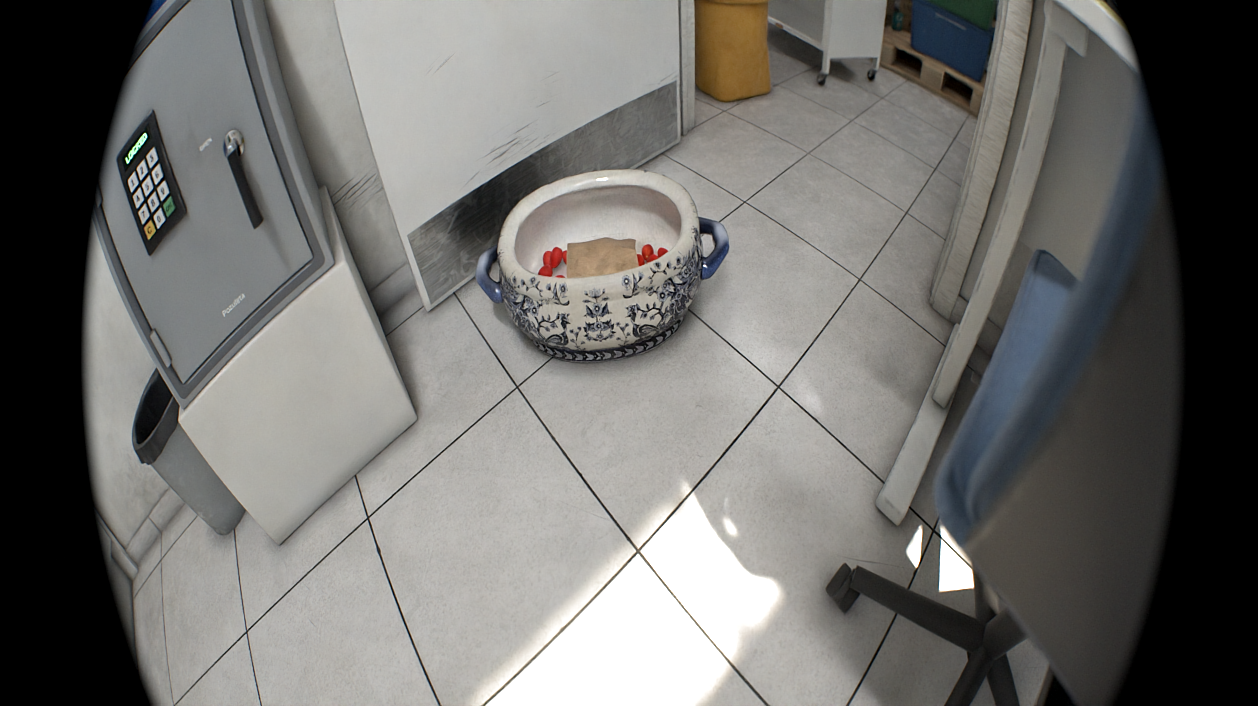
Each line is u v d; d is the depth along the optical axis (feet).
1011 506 0.546
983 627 1.523
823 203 4.213
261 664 1.913
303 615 2.159
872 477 2.513
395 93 2.674
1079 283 0.408
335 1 2.055
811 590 2.181
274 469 2.237
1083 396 0.372
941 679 1.747
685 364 3.153
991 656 1.426
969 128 5.518
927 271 3.560
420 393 3.176
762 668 1.984
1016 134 2.120
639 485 2.649
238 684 1.786
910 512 2.340
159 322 1.357
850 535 2.325
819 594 2.161
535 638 2.158
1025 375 0.982
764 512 2.477
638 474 2.692
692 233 2.944
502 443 2.882
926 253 3.708
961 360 2.316
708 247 3.885
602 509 2.576
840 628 2.036
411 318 3.677
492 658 2.094
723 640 2.092
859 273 3.583
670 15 4.082
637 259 3.392
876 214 4.086
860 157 4.779
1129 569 0.303
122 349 1.731
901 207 4.157
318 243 2.027
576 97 3.808
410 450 2.884
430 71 2.791
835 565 2.239
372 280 3.579
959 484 0.871
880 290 3.449
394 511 2.613
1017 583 0.563
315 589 2.271
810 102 5.733
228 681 1.775
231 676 1.804
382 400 2.732
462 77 2.993
